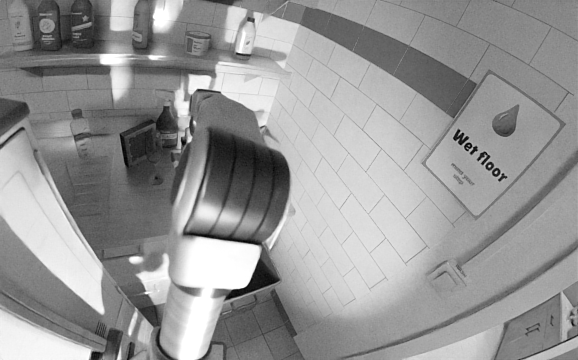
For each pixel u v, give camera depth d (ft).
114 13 1.843
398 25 1.838
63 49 1.511
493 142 1.327
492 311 1.304
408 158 1.958
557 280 0.934
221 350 3.194
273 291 4.678
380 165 2.227
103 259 1.837
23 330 0.393
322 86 2.841
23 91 1.673
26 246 0.475
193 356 0.668
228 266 0.624
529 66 1.039
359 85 2.343
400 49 1.873
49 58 1.305
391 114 2.060
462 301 1.566
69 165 2.115
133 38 1.964
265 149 0.675
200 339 0.669
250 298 3.352
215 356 3.079
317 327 3.446
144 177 2.514
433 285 1.785
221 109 0.808
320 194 3.067
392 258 2.160
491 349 5.079
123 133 2.245
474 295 1.483
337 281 2.896
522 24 1.003
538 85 1.015
